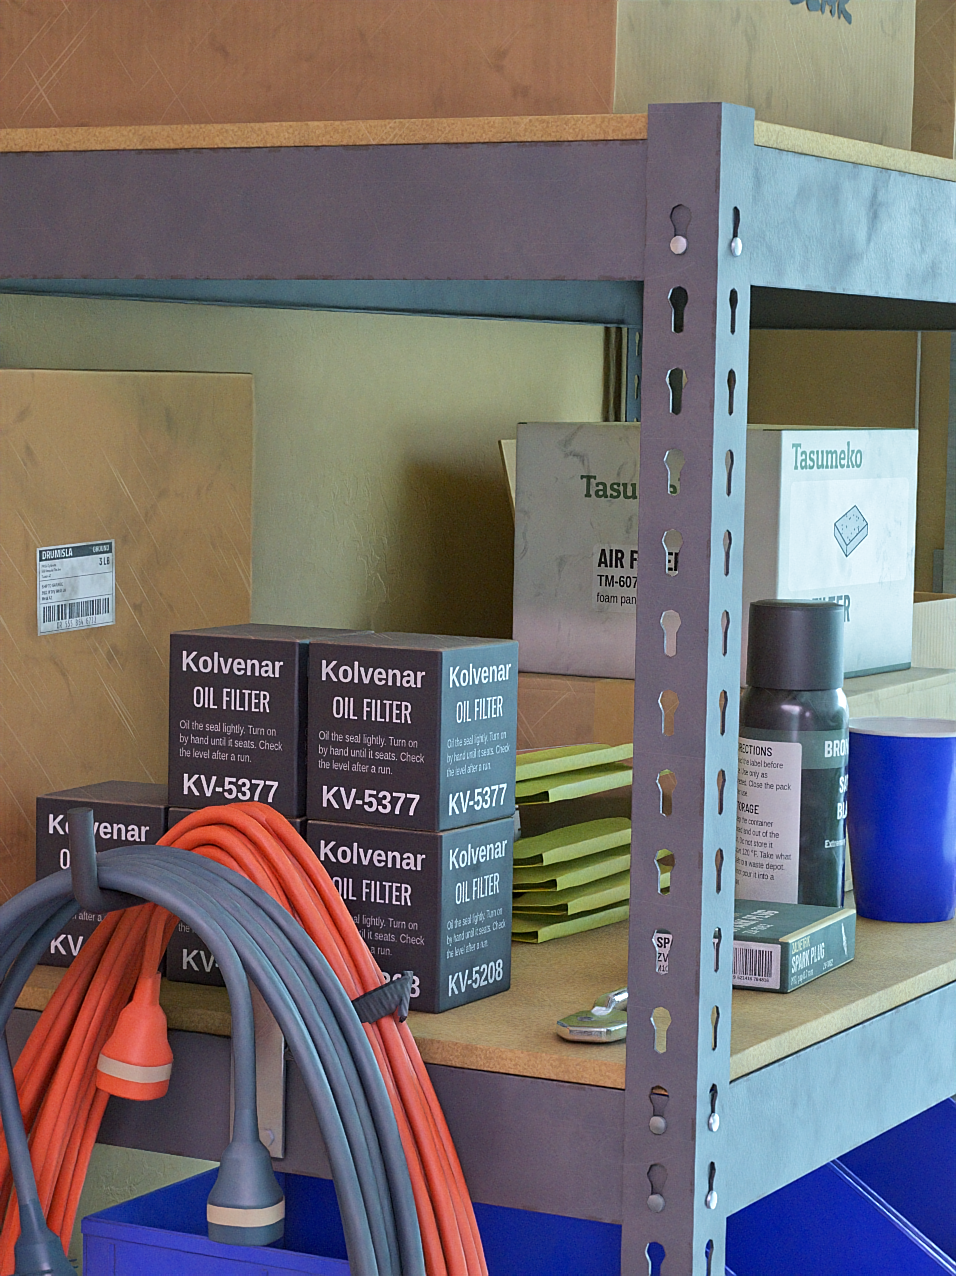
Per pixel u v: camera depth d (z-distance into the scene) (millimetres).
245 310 2319
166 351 2233
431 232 1575
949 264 1780
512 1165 1585
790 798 1896
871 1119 1746
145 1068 1597
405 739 1664
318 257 1606
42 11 1753
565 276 1542
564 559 2169
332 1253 1939
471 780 1684
